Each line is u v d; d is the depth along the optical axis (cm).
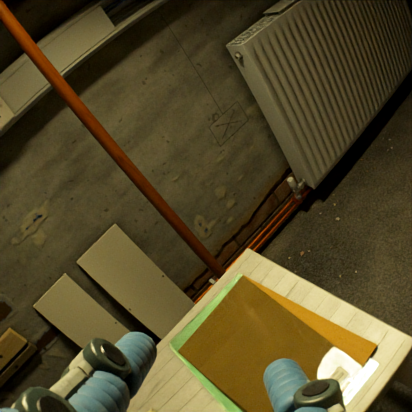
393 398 80.2
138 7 91.8
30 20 78.5
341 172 149.4
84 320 106.6
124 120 100.9
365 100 136.9
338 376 47.8
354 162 149.2
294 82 114.5
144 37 96.3
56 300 102.9
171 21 98.7
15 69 76.6
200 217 124.4
